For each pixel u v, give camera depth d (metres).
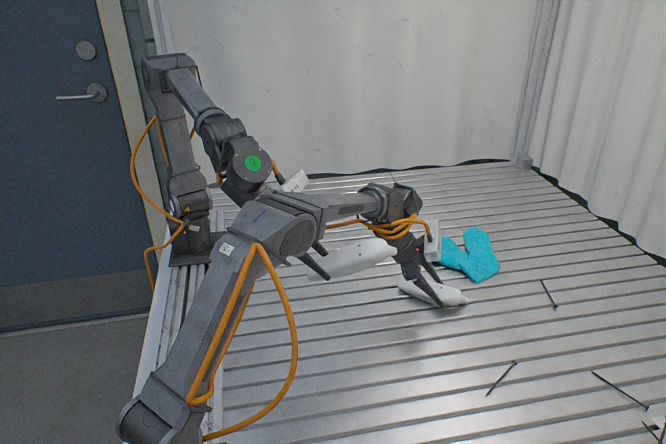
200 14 1.276
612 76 1.253
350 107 1.466
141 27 1.612
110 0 1.544
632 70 1.159
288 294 1.040
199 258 1.097
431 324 0.968
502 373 0.846
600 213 1.317
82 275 2.017
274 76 1.387
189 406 0.532
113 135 1.765
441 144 1.587
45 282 1.995
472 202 1.397
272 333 0.937
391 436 0.740
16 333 2.073
